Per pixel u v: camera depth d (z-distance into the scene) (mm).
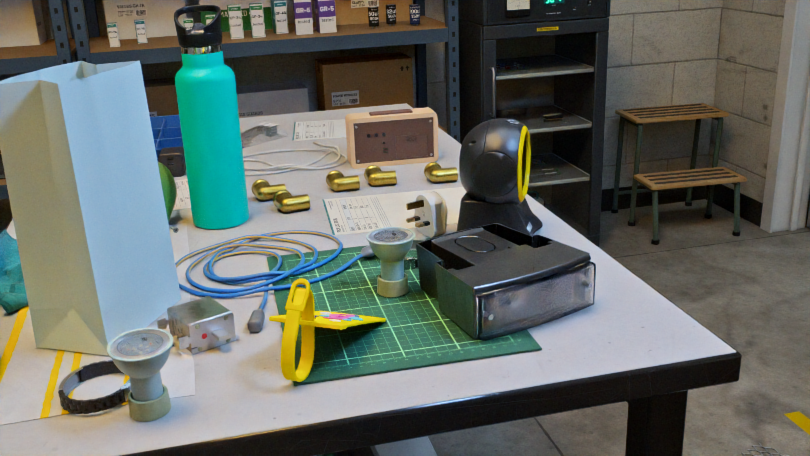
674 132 3674
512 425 2189
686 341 767
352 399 696
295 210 1147
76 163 721
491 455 2071
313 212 1147
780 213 3381
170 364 762
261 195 1191
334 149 1448
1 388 733
